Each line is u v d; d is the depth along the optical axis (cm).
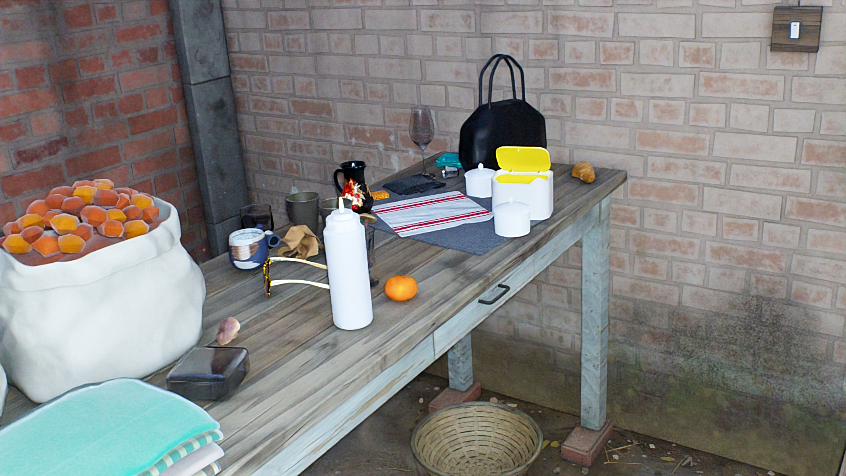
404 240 210.6
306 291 184.1
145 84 317.8
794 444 260.0
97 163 305.2
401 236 211.7
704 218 251.8
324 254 204.7
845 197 227.3
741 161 240.0
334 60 312.1
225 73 342.5
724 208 247.1
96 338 140.8
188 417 121.7
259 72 336.4
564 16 255.1
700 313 263.4
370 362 151.9
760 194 239.8
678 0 234.5
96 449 113.2
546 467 277.1
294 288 186.0
